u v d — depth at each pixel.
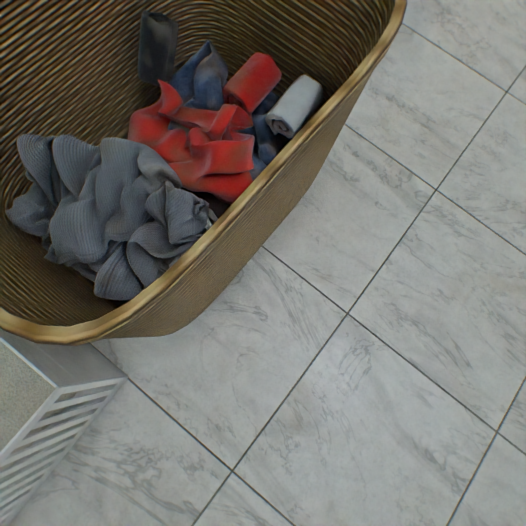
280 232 0.589
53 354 0.383
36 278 0.376
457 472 0.511
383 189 0.624
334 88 0.509
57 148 0.398
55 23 0.411
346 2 0.411
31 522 0.459
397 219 0.610
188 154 0.531
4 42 0.382
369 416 0.523
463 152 0.658
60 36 0.425
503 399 0.543
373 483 0.500
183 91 0.570
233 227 0.282
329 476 0.498
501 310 0.581
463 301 0.580
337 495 0.493
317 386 0.529
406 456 0.512
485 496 0.506
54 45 0.426
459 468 0.513
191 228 0.388
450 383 0.544
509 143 0.669
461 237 0.610
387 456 0.510
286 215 0.575
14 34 0.385
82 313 0.381
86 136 0.548
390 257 0.591
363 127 0.655
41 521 0.460
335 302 0.565
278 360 0.535
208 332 0.539
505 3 0.764
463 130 0.669
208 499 0.480
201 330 0.539
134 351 0.524
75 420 0.424
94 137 0.562
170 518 0.471
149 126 0.529
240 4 0.512
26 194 0.474
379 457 0.509
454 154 0.653
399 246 0.597
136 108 0.596
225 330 0.541
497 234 0.618
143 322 0.305
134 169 0.404
